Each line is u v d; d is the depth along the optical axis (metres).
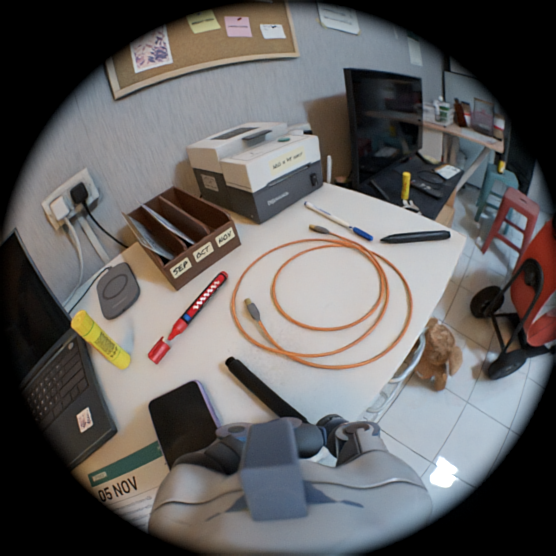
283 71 0.562
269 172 0.405
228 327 0.310
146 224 0.497
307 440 0.109
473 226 1.482
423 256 0.338
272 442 0.059
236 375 0.247
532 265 0.560
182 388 0.245
